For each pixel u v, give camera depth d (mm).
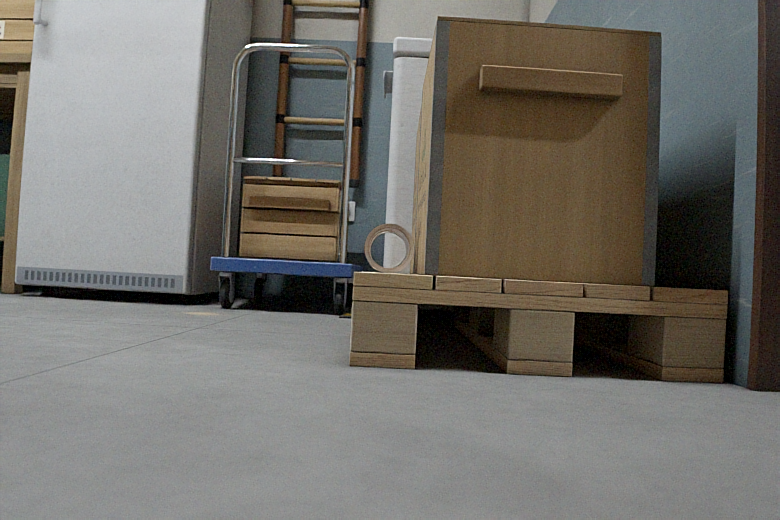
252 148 2497
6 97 2098
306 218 1899
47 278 1871
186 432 483
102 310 1549
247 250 1899
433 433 524
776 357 808
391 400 652
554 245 888
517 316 871
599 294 871
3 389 586
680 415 638
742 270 860
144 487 358
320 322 1563
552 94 885
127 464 397
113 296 2142
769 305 809
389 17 2503
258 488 370
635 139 892
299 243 1898
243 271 1803
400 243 1685
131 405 560
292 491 368
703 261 977
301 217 1899
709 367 868
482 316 1201
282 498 356
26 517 302
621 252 889
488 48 892
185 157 1875
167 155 1876
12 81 1969
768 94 814
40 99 1882
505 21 893
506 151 890
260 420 536
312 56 2502
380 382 756
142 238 1872
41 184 1878
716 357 868
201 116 1942
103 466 389
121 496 341
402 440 497
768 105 814
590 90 870
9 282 1951
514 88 870
